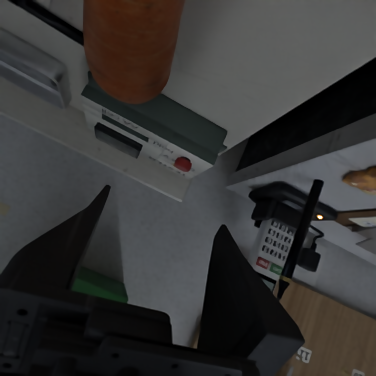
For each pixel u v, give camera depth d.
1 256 0.433
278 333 0.123
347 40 0.162
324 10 0.151
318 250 0.569
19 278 0.093
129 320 0.099
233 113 0.281
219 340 0.149
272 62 0.200
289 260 0.315
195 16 0.190
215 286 0.169
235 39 0.194
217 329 0.154
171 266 0.498
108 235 0.477
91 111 0.310
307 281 0.555
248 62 0.209
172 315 0.490
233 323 0.143
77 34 0.253
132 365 0.093
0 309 0.095
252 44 0.192
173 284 0.496
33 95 0.445
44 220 0.454
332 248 0.589
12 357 0.104
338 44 0.166
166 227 0.504
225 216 0.535
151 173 0.481
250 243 0.542
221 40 0.200
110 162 0.465
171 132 0.299
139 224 0.492
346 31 0.157
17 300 0.091
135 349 0.090
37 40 0.309
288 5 0.157
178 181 0.492
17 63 0.379
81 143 0.456
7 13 0.284
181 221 0.512
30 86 0.406
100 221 0.476
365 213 0.363
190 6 0.185
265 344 0.124
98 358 0.090
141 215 0.494
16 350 0.102
